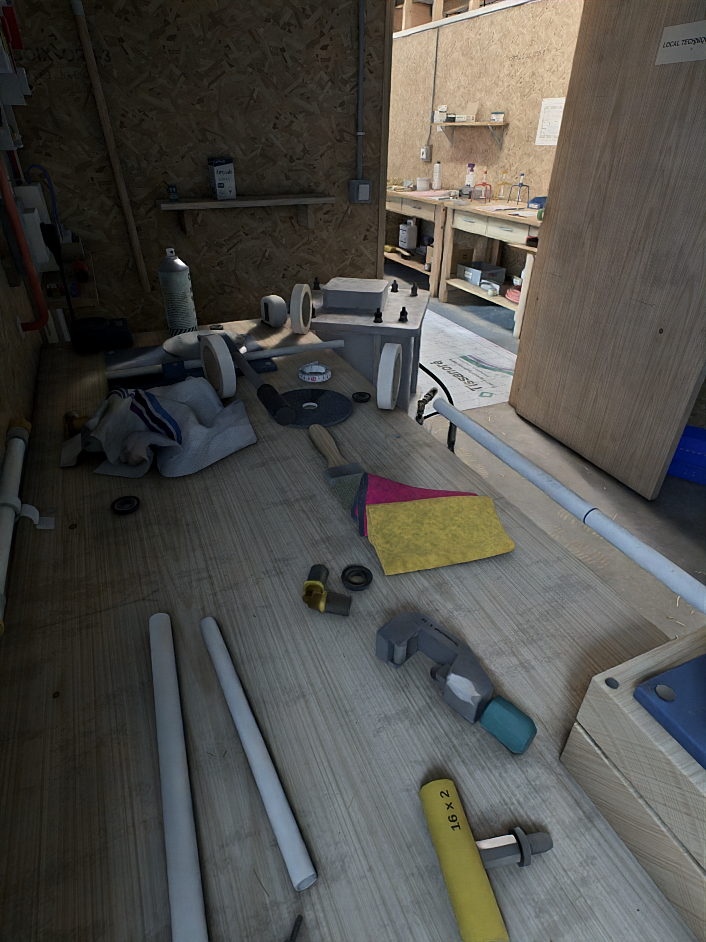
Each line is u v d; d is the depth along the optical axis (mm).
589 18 2079
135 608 545
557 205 2348
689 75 1740
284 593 563
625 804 357
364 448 820
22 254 931
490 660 494
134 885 347
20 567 595
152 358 1103
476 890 323
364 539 638
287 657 495
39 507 689
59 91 1513
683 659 377
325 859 359
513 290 4099
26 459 789
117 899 340
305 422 879
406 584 575
